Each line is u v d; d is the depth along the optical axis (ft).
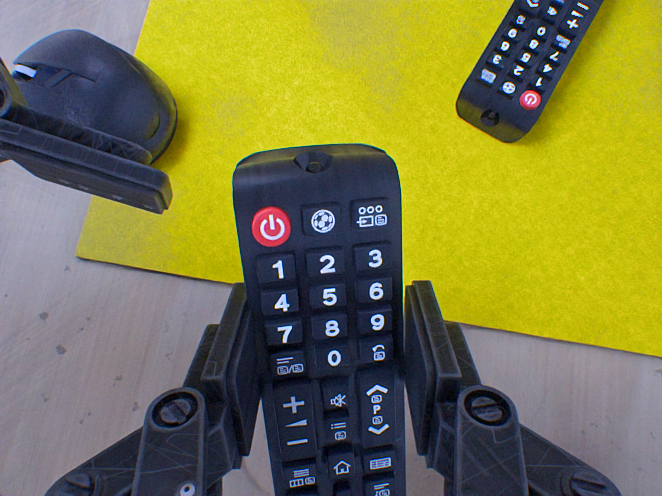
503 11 0.903
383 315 0.410
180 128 0.830
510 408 0.301
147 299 0.776
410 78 0.865
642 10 0.913
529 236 0.804
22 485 0.709
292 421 0.433
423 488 0.724
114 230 0.786
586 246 0.803
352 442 0.465
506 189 0.822
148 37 0.868
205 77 0.854
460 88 0.864
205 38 0.871
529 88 0.793
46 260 0.785
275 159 0.397
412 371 0.394
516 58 0.796
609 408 0.758
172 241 0.784
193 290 0.781
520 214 0.813
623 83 0.876
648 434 0.751
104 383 0.744
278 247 0.383
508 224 0.808
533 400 0.758
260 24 0.881
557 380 0.766
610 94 0.870
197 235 0.788
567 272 0.792
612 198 0.824
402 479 0.489
